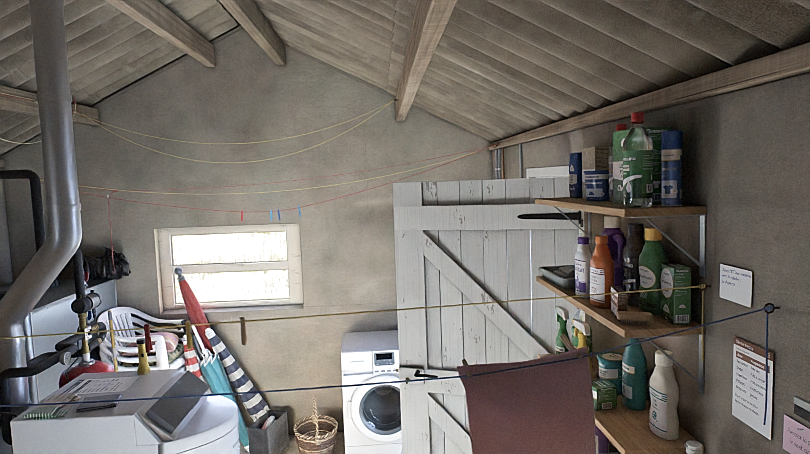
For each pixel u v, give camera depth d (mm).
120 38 3525
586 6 1535
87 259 4305
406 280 2875
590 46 1744
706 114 1567
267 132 4423
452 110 4000
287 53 4381
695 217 1641
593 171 2030
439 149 4499
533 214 2656
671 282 1636
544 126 3014
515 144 3748
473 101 3318
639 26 1535
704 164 1586
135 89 4348
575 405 1294
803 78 1208
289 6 3055
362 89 4431
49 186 2574
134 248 4448
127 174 4398
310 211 4490
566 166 2767
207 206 4448
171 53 4206
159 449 2456
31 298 2631
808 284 1216
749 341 1420
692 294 1673
